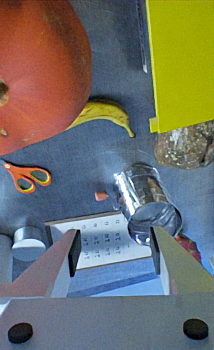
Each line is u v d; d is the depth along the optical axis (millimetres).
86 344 77
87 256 894
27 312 90
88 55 401
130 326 82
